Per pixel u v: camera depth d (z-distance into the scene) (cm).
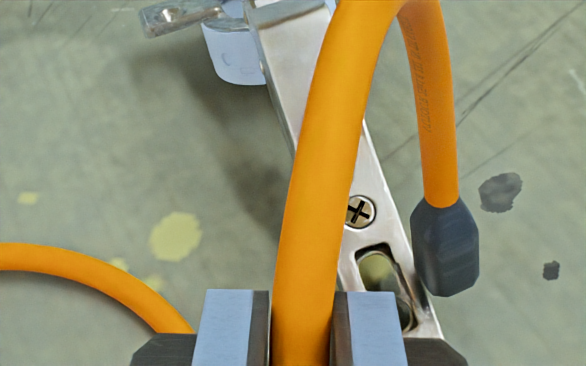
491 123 29.8
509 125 29.6
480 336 26.1
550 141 29.2
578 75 30.4
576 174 28.5
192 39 33.2
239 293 12.7
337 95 12.7
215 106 31.4
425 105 19.8
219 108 31.3
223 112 31.3
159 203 29.6
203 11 30.5
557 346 25.7
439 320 26.4
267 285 27.6
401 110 30.5
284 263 12.2
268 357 13.4
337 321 12.0
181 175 30.1
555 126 29.5
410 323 25.6
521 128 29.6
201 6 30.7
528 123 29.6
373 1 13.5
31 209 30.1
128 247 28.9
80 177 30.5
